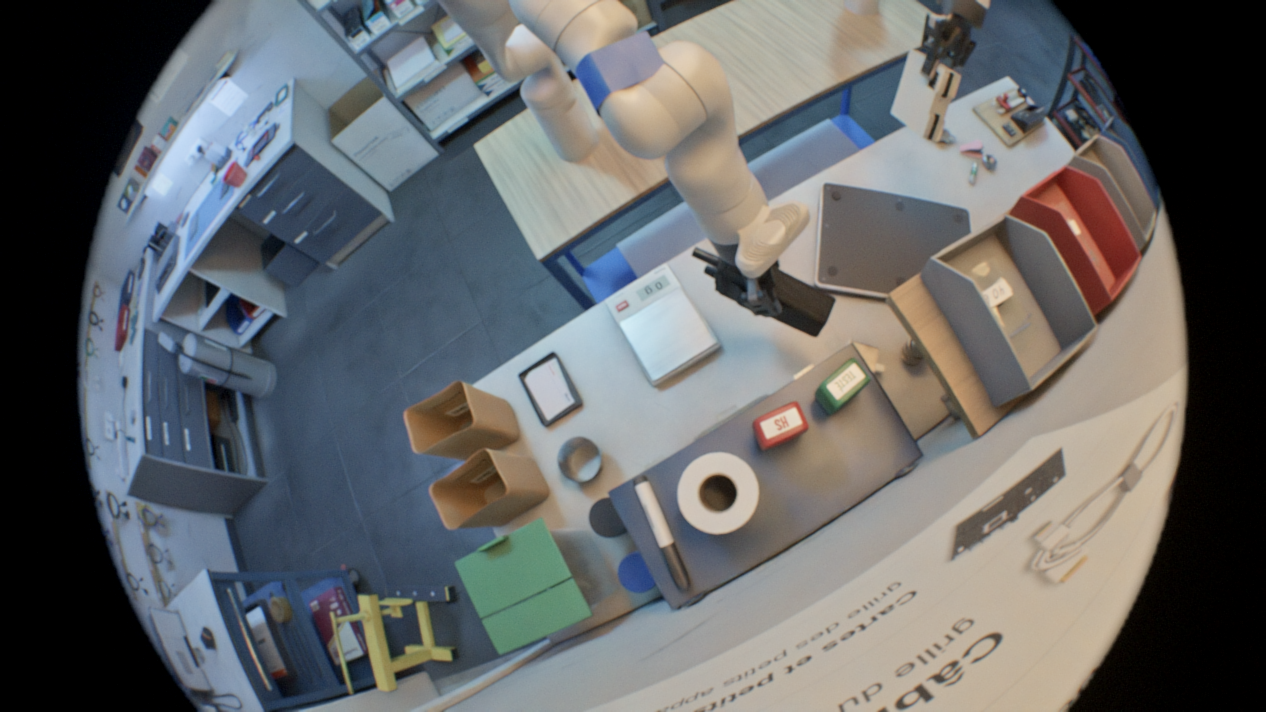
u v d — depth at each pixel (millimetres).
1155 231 260
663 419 814
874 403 512
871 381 518
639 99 341
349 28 1476
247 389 2074
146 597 1070
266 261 2171
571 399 851
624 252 1618
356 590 1834
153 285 1669
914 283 400
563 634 762
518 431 853
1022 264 360
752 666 189
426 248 2157
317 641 1359
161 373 1594
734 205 450
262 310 2250
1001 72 1698
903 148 825
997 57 1721
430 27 1931
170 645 849
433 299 2072
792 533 501
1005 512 160
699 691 190
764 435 471
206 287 2005
